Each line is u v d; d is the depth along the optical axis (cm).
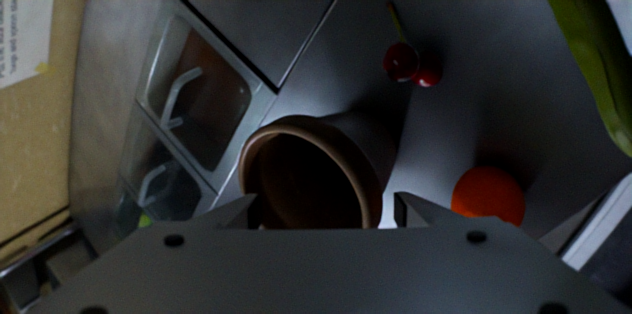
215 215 17.8
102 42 54.4
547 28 24.8
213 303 8.2
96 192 77.3
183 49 50.4
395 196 22.5
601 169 26.2
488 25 27.0
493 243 11.3
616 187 91.3
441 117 32.0
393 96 33.6
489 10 26.5
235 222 17.6
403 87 32.8
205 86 51.0
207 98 51.7
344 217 34.3
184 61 51.3
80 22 56.0
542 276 8.8
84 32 56.4
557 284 8.3
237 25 39.4
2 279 84.8
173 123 53.1
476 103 30.0
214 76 49.3
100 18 52.4
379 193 27.9
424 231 12.8
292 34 36.4
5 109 54.8
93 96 62.0
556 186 28.8
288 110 40.3
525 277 8.8
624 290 88.0
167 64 50.6
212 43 41.7
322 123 27.9
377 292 8.7
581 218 112.9
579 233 103.6
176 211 65.9
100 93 60.2
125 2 47.8
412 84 32.2
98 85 59.6
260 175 33.7
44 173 76.1
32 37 49.7
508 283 8.6
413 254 10.9
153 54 48.0
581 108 25.6
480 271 9.4
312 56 36.2
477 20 27.3
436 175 34.4
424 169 34.8
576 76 24.9
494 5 26.2
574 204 28.4
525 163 29.6
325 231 13.1
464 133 31.5
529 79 27.0
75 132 72.2
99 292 8.3
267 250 11.4
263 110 41.6
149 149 64.3
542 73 26.2
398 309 7.9
